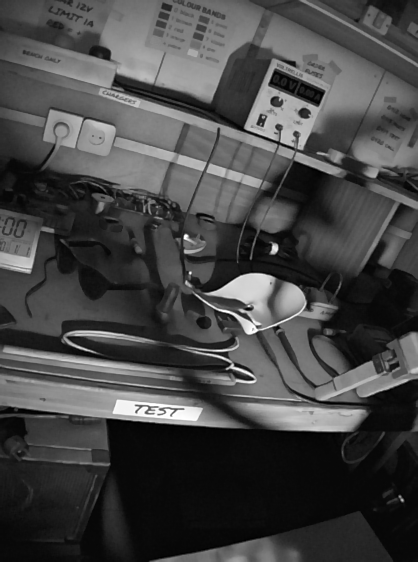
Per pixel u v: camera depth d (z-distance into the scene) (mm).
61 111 949
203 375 542
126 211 1032
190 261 868
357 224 1007
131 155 1079
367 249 956
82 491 755
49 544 793
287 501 1356
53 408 469
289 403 567
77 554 809
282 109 744
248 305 750
